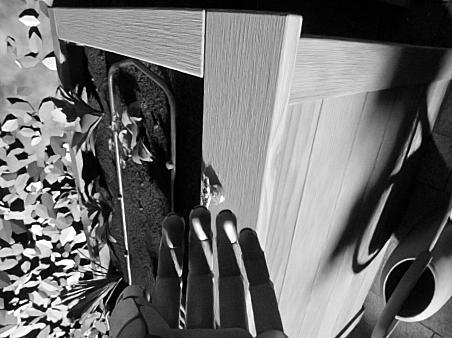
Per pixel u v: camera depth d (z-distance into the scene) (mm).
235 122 315
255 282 180
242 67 287
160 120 570
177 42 354
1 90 830
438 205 904
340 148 482
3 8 772
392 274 937
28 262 1030
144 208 743
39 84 889
